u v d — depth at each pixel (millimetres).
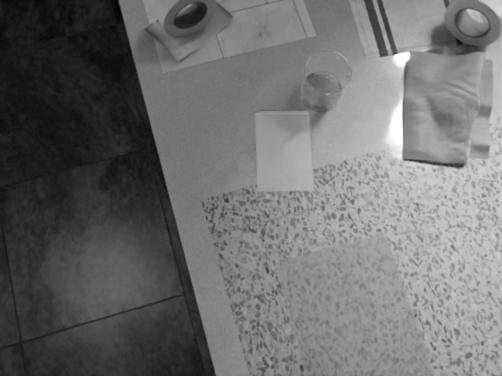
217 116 884
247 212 834
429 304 802
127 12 937
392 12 956
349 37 938
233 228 826
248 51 922
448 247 829
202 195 842
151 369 1696
